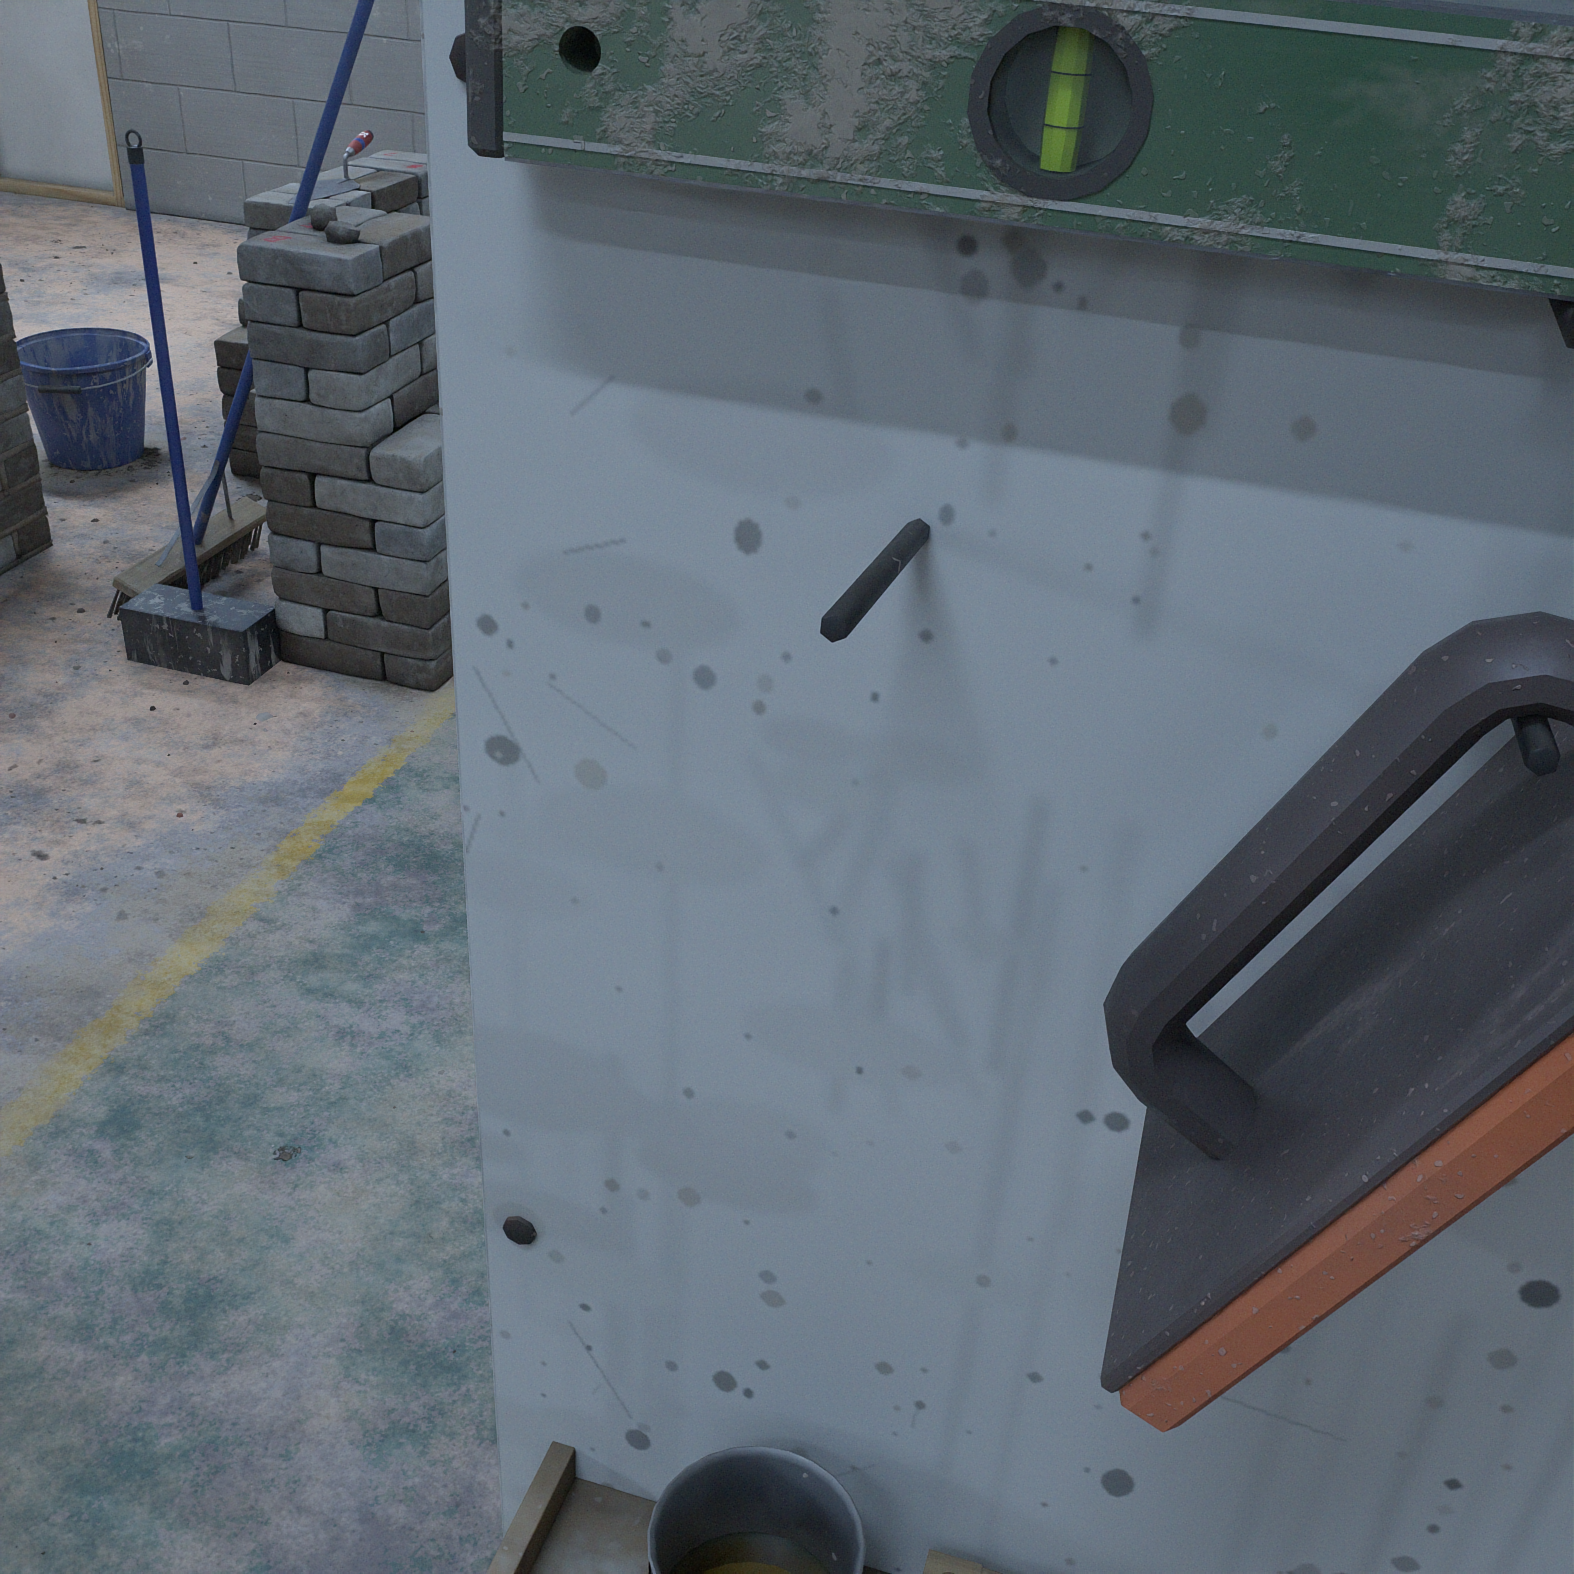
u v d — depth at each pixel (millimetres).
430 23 470
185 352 4648
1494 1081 377
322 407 2832
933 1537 742
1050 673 515
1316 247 401
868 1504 743
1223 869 444
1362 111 385
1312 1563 680
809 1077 626
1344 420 452
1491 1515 638
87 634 3178
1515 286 393
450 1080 2180
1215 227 405
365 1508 1642
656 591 541
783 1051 624
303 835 2643
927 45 405
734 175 433
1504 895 421
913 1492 730
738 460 510
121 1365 1767
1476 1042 390
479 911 633
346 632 3048
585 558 543
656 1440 764
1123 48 393
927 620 518
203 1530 1610
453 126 483
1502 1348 595
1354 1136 416
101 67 5764
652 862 597
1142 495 479
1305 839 421
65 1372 1754
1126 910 550
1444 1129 387
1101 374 465
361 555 2957
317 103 5578
